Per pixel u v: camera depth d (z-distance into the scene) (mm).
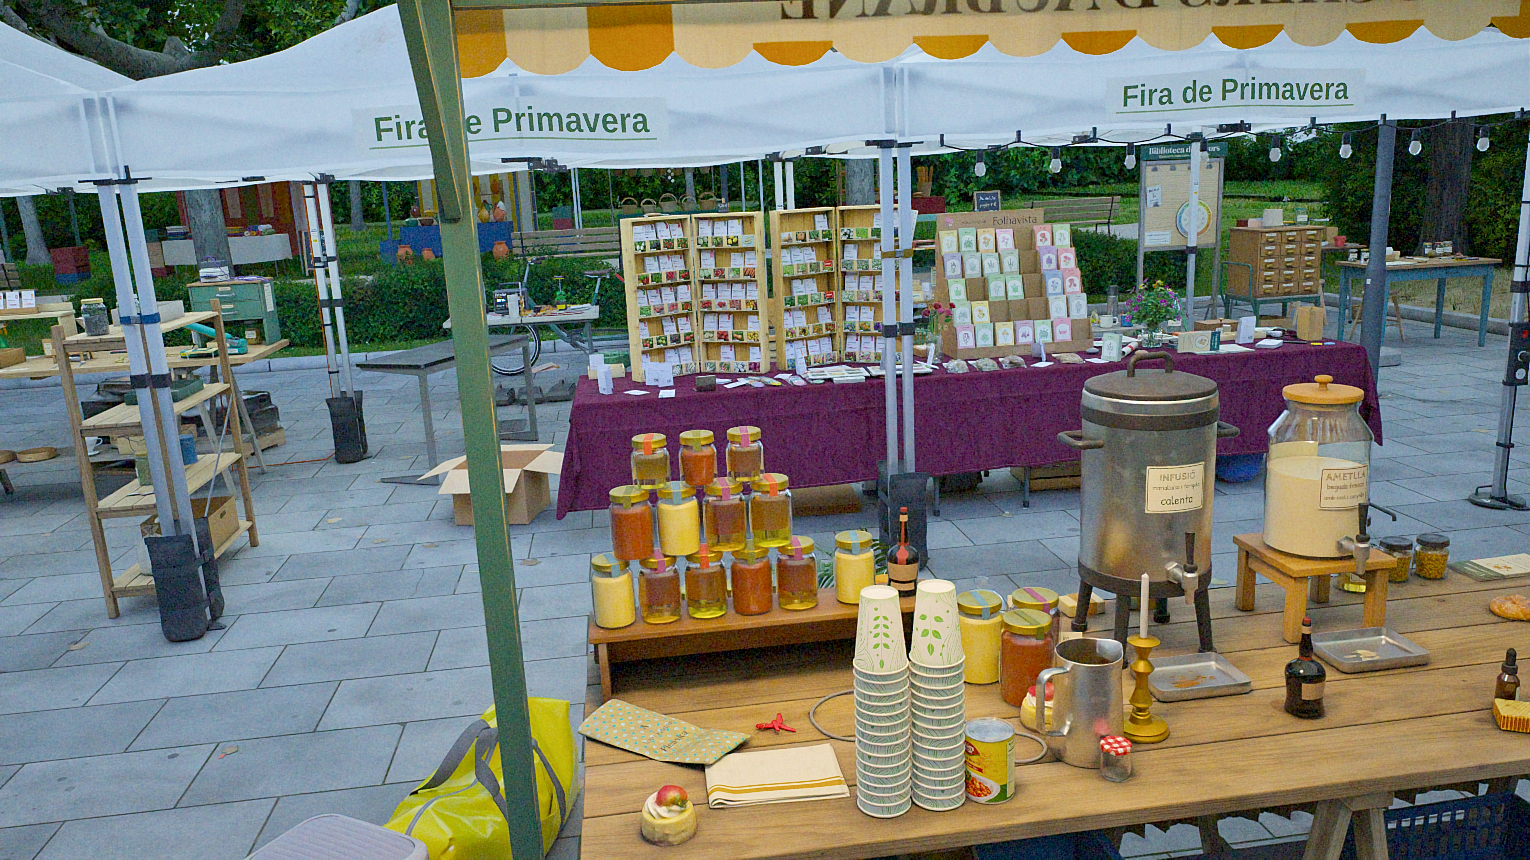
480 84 4263
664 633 1928
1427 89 4834
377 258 22875
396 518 6060
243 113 4165
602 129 4349
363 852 2169
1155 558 1971
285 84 4280
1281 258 9061
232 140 4174
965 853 2106
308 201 7096
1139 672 1764
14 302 6761
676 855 1532
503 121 4292
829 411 5313
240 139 4177
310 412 9199
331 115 4211
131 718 3842
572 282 12542
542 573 5083
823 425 5327
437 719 3728
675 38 2095
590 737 1858
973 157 36963
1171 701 1890
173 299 11880
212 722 3782
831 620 2093
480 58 2069
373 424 8595
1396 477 5902
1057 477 6017
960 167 36750
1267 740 1755
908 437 4878
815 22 2137
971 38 2174
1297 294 9156
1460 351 9363
